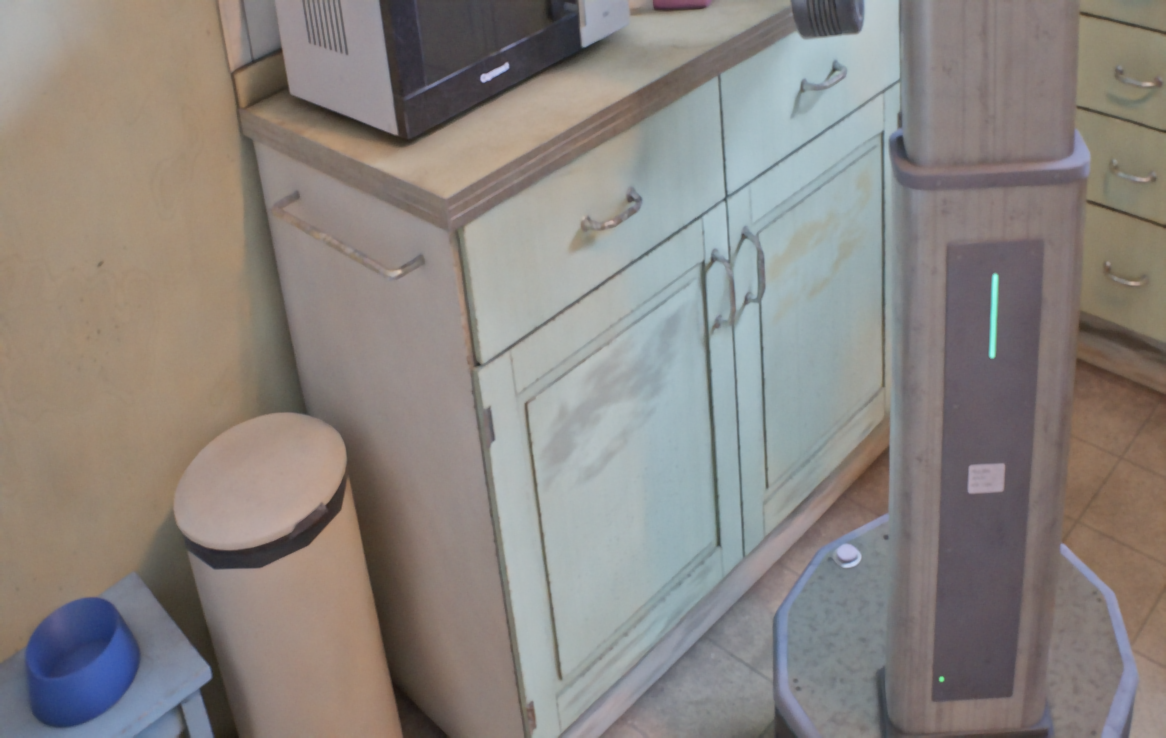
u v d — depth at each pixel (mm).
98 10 1728
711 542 2135
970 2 1244
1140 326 2561
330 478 1797
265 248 2038
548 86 1792
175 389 1969
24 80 1668
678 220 1870
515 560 1775
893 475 1507
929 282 1360
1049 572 1496
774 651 1828
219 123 1922
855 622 1838
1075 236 1317
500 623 1836
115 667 1685
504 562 1763
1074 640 1729
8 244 1705
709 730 2083
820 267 2187
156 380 1940
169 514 2010
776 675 1784
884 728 1656
